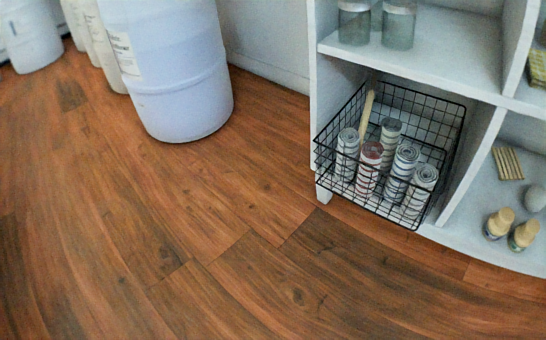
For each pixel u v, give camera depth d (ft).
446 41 1.527
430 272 1.584
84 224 2.379
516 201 1.377
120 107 4.541
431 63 1.333
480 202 1.525
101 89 5.190
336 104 2.206
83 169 3.184
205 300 1.702
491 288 1.163
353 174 2.025
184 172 3.128
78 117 4.332
